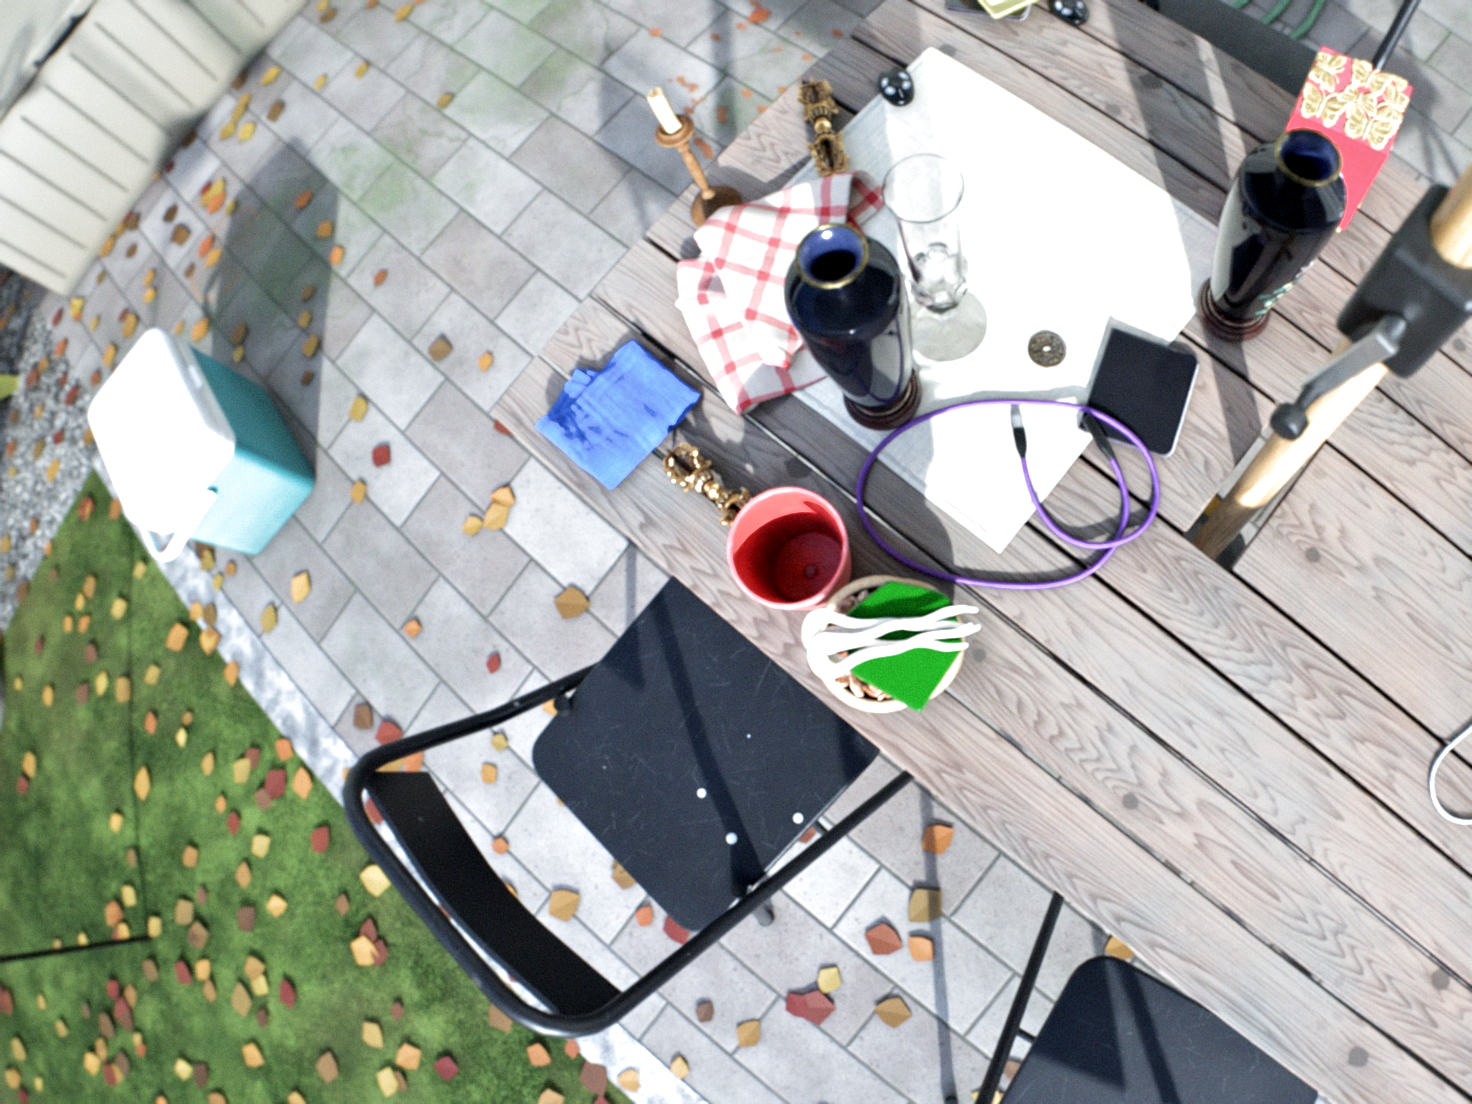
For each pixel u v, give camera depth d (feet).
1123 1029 3.487
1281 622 2.760
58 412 5.444
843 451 2.828
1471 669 2.741
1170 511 2.803
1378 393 2.855
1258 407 2.847
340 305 5.495
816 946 4.972
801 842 5.045
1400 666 2.743
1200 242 2.918
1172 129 2.981
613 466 2.757
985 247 2.910
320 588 5.234
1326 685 2.736
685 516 2.803
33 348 5.534
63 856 4.990
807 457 2.832
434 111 5.700
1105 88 3.004
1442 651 2.749
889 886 5.015
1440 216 1.335
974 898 5.007
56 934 4.911
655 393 2.811
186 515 4.482
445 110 5.699
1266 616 2.762
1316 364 2.867
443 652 5.180
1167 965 2.632
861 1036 4.909
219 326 5.498
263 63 5.840
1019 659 2.746
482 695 5.147
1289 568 2.781
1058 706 2.728
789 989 4.941
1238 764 2.706
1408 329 1.527
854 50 3.029
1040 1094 3.454
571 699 3.650
